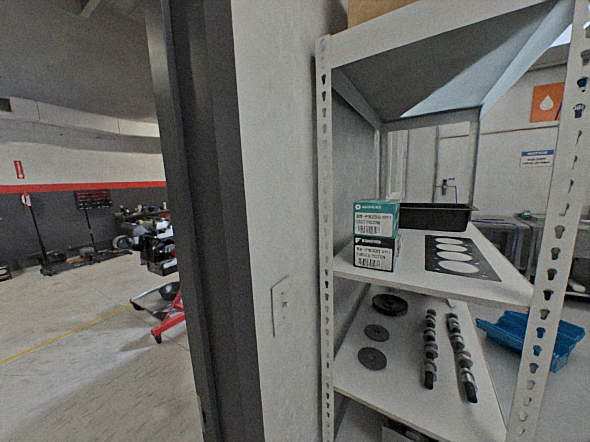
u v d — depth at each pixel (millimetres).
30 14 4113
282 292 475
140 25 5749
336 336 840
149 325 2343
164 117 352
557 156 338
